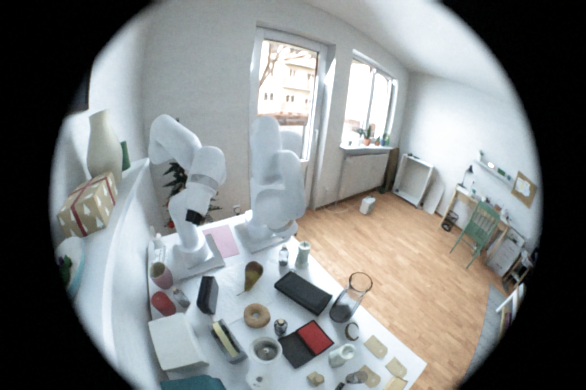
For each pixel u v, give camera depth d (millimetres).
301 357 369
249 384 264
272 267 667
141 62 527
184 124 1032
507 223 1092
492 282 1110
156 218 986
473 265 1465
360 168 2374
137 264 468
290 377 311
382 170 2812
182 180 931
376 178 2813
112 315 176
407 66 1981
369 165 2482
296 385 289
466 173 1937
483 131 1441
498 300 822
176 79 816
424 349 765
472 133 1643
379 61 1707
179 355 247
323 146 1945
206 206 357
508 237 1084
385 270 1553
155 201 1056
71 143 122
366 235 2019
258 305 492
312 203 2384
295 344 406
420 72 1985
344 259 1678
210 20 660
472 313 879
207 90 1001
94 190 147
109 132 217
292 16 931
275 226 437
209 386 186
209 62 883
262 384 270
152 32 456
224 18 703
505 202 1306
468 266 1414
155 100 801
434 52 1067
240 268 642
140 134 775
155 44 543
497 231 1478
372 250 1801
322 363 354
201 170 341
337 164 2206
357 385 277
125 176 326
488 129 1341
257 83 1265
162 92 804
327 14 1032
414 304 1174
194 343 299
